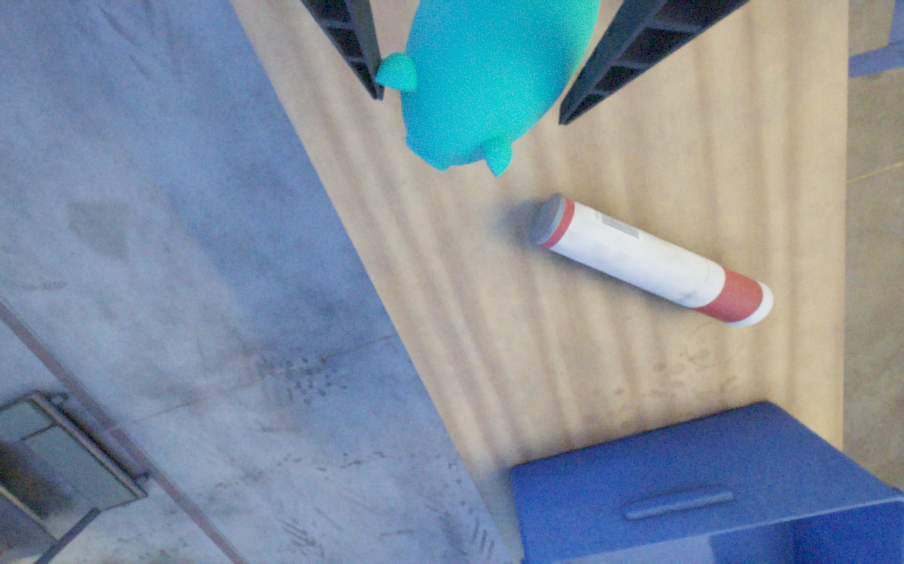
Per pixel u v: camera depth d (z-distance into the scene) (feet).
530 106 0.364
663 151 0.955
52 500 6.688
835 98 0.881
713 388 1.233
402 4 0.868
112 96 3.809
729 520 0.965
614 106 0.921
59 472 5.842
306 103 0.970
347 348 4.868
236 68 3.620
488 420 1.360
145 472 6.145
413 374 4.960
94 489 5.952
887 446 4.871
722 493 1.002
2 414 5.312
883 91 3.314
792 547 1.482
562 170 0.991
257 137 3.869
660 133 0.938
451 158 0.417
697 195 0.992
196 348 5.050
